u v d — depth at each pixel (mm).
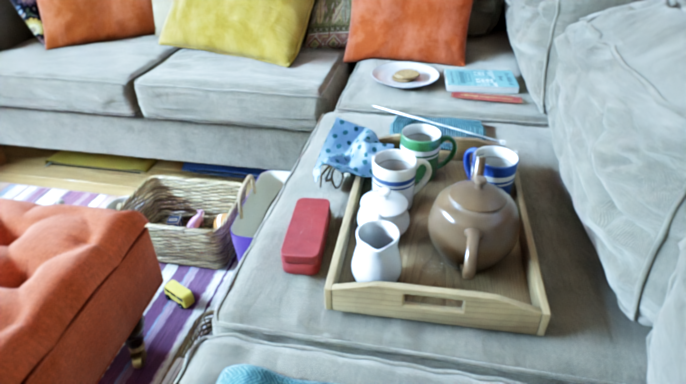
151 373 1117
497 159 908
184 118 1519
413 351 673
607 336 672
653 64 711
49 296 759
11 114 1679
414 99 1350
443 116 1286
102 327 852
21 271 837
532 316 649
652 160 570
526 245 767
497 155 903
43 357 731
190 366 650
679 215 544
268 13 1529
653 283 600
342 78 1594
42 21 1699
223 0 1561
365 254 679
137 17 1785
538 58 1177
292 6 1523
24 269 837
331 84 1479
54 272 795
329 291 689
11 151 2001
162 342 1189
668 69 676
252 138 1537
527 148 1103
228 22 1571
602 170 631
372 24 1563
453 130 1165
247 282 772
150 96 1485
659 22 791
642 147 569
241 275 792
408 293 664
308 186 991
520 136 1156
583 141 748
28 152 1993
